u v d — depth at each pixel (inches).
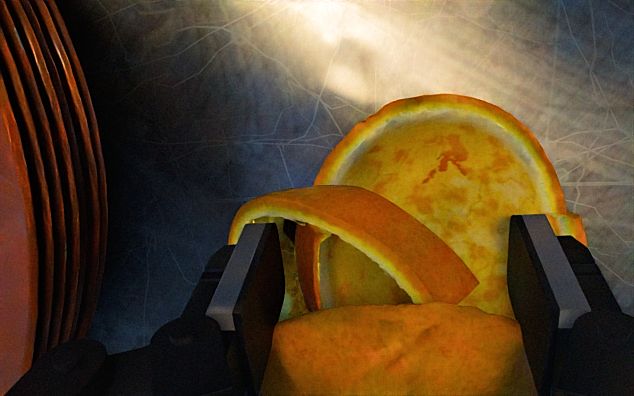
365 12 6.43
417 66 6.56
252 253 4.96
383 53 6.53
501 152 6.07
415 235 5.13
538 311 4.32
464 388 4.77
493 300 6.40
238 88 6.67
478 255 6.63
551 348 4.11
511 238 5.27
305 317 5.05
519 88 6.59
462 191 6.58
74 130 5.43
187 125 6.79
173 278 7.27
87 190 5.78
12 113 4.42
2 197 4.62
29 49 4.98
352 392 4.81
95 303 6.35
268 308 5.13
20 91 4.60
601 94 6.58
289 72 6.61
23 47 4.78
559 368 4.02
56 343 5.41
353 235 5.09
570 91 6.58
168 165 6.92
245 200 7.00
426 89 6.62
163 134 6.83
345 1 6.41
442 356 4.67
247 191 6.97
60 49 5.46
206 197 7.00
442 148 6.31
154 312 7.39
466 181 6.51
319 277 5.21
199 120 6.78
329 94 6.66
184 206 7.04
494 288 6.45
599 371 3.38
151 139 6.85
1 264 4.79
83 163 5.72
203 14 6.49
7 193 4.59
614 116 6.63
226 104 6.72
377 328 4.67
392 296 6.67
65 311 5.56
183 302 7.34
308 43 6.53
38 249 4.70
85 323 6.15
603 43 6.44
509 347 4.81
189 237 7.13
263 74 6.63
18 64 4.77
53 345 5.39
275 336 5.21
